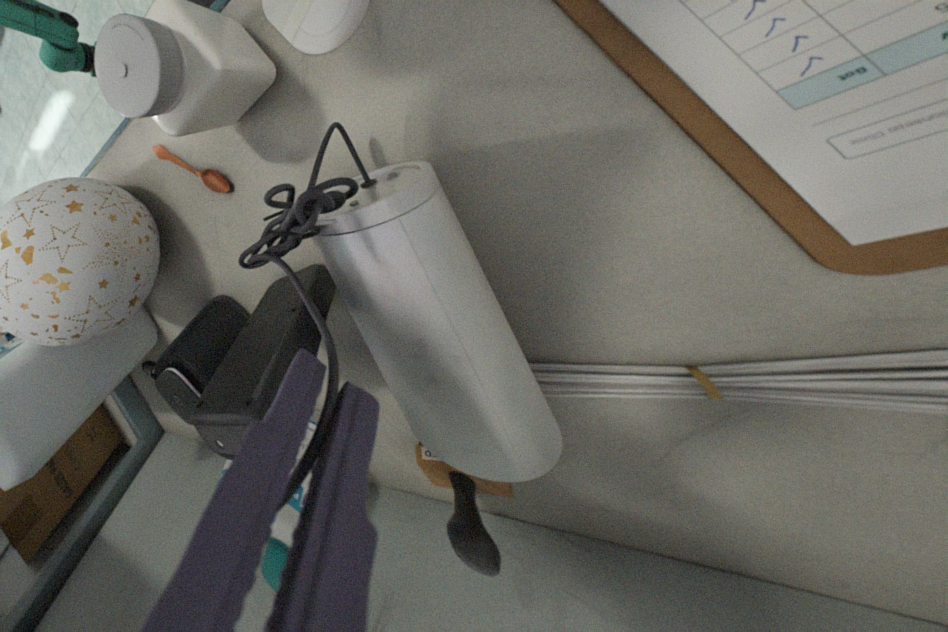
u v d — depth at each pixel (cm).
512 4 14.9
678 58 12.5
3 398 30.2
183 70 15.0
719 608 16.9
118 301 27.8
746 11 11.4
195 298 38.4
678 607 17.6
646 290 15.7
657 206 14.5
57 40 58.2
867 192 11.3
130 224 29.6
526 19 14.8
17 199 28.2
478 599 21.6
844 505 14.4
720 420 15.8
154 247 32.6
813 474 14.6
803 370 13.7
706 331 15.0
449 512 26.6
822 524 15.0
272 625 5.6
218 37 16.5
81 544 45.0
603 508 20.3
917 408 12.0
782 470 15.2
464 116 17.4
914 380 12.3
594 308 17.1
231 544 6.1
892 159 10.8
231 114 22.0
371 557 6.2
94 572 40.5
